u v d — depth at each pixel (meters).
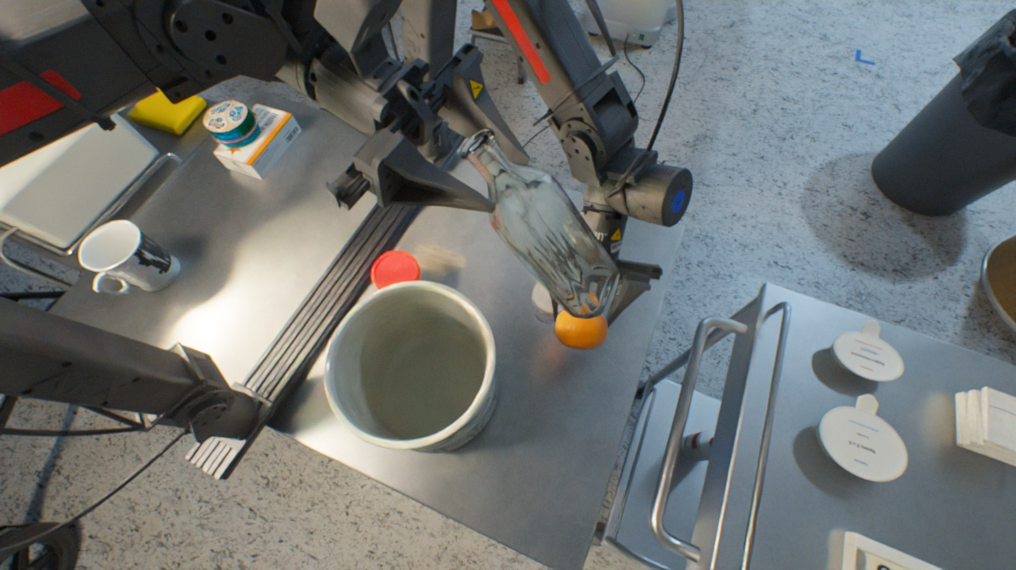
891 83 2.073
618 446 0.554
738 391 0.604
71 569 1.266
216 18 0.225
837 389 0.579
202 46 0.229
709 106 2.034
